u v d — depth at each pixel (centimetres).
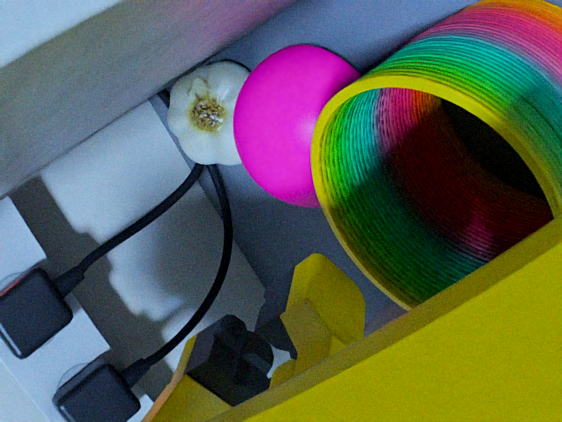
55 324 26.9
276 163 20.4
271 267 37.3
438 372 5.7
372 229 17.7
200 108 25.8
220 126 25.9
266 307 12.4
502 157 19.6
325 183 16.5
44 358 28.3
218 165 34.5
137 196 35.7
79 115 13.8
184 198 37.5
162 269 36.3
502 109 11.3
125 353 34.5
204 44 16.7
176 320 36.5
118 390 28.4
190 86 26.1
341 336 10.1
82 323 29.7
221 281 32.8
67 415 26.8
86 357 29.6
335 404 6.6
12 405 30.1
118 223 34.9
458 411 5.1
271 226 34.2
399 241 17.9
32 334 26.2
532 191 19.4
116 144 35.2
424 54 13.0
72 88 8.5
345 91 13.6
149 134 36.5
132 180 35.6
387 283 17.1
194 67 27.6
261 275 39.0
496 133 19.2
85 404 27.3
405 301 16.8
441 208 19.0
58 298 27.2
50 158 24.4
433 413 5.4
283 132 19.8
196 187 38.0
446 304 6.4
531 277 5.6
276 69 20.4
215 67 25.7
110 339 34.0
